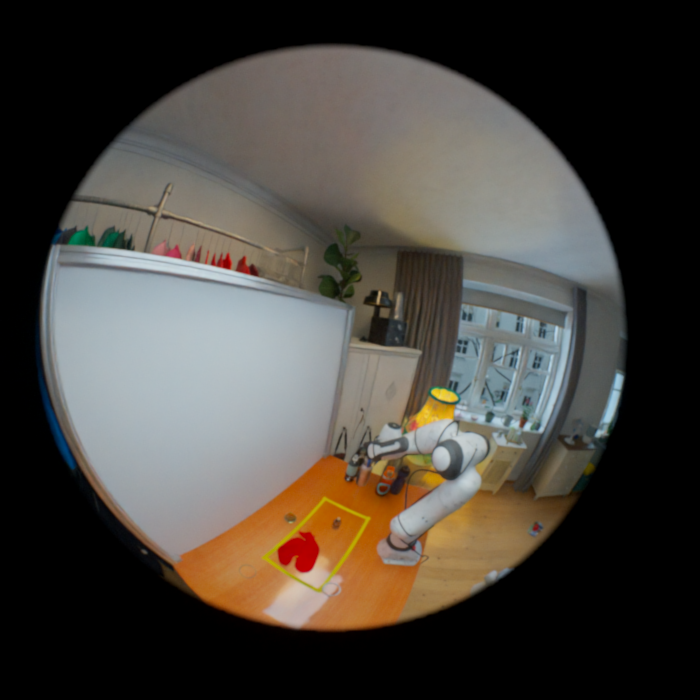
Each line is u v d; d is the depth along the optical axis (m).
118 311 0.198
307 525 0.588
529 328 1.476
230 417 0.489
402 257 1.940
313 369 0.862
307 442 0.938
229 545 0.363
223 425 0.467
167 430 0.308
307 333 0.772
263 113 0.391
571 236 0.411
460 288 1.589
